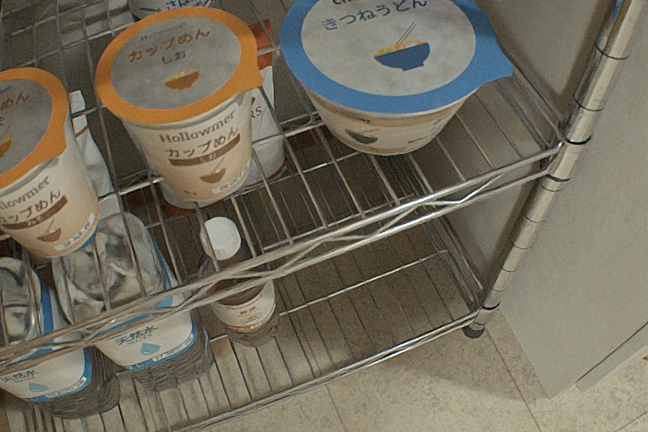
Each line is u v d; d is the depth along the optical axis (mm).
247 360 765
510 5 514
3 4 534
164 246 857
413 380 744
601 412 706
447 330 702
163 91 308
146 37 332
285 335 782
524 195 622
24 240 344
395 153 405
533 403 720
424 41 364
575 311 593
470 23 373
